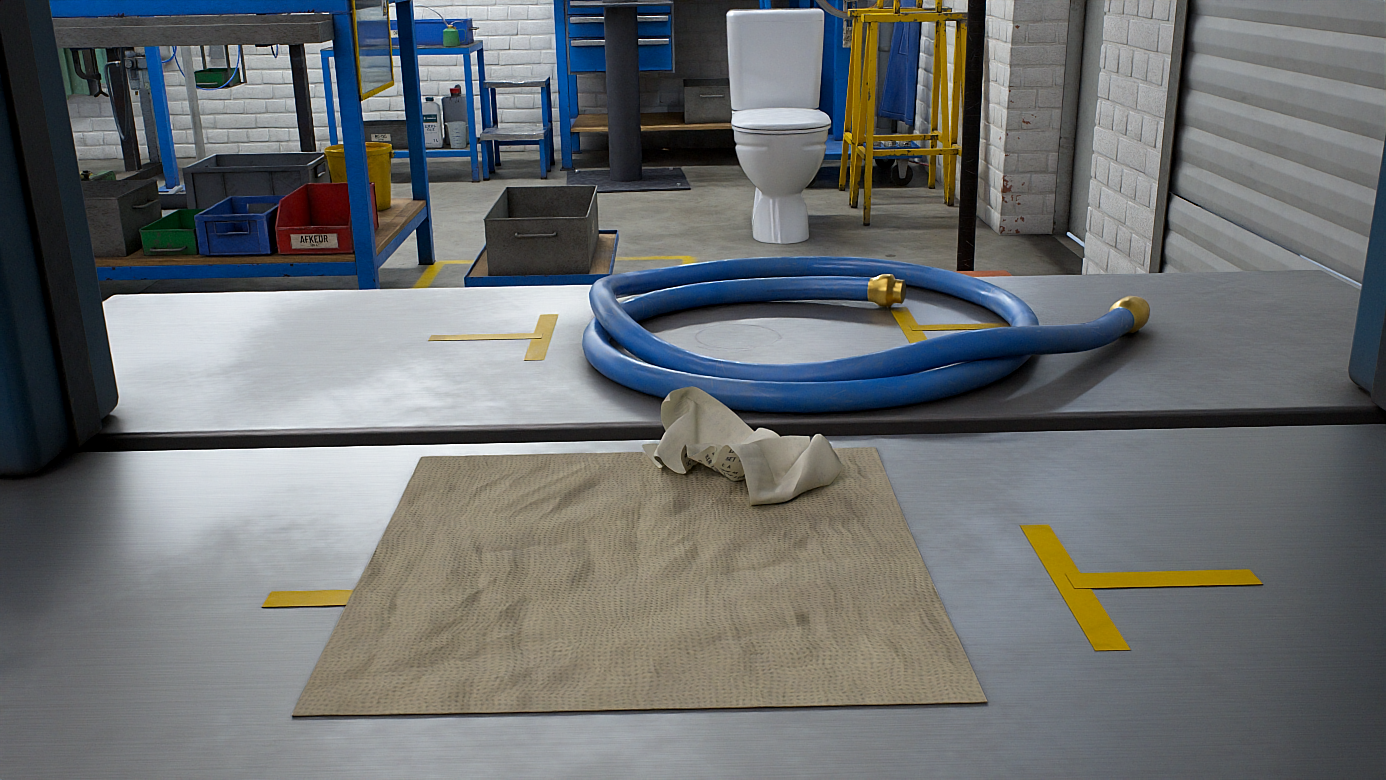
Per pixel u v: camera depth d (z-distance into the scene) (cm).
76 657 44.1
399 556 50.8
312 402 68.8
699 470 58.7
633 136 588.5
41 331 59.5
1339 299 84.7
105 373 66.0
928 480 57.3
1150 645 43.6
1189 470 57.9
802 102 497.1
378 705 40.8
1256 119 250.6
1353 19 213.9
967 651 43.4
